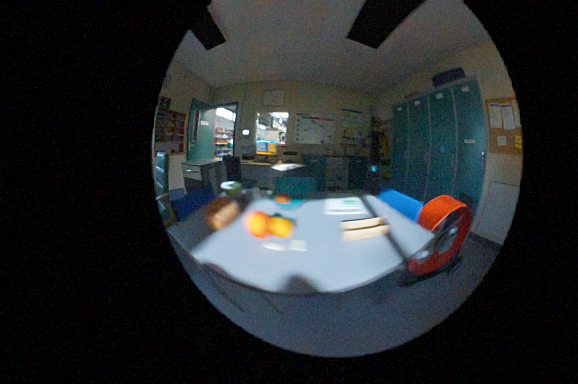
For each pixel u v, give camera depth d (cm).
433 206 57.3
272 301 29.9
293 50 140.6
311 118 257.3
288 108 241.9
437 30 53.7
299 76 224.9
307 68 197.4
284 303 32.2
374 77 217.9
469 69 54.1
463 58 56.4
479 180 45.1
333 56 163.6
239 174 120.9
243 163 159.5
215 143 359.7
